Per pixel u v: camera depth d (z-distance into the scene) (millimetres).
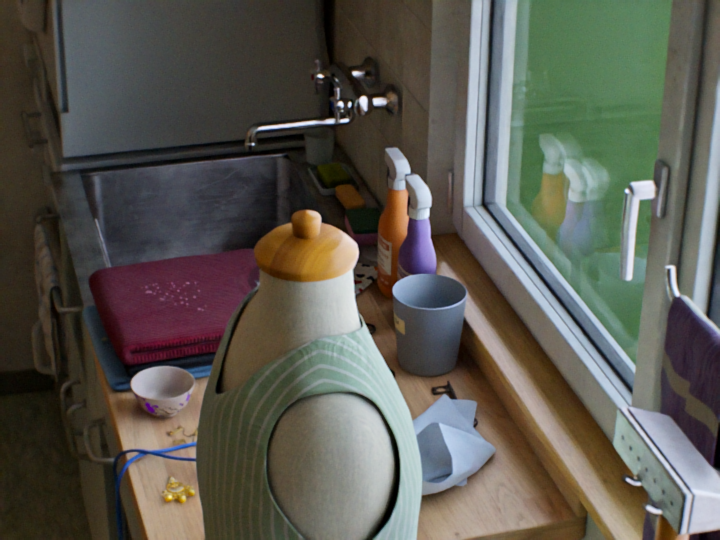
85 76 3259
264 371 1705
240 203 3436
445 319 2581
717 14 1865
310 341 1697
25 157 3962
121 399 2555
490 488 2365
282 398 1690
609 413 2277
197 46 3299
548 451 2351
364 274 2927
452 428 2395
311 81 3408
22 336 4189
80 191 3234
